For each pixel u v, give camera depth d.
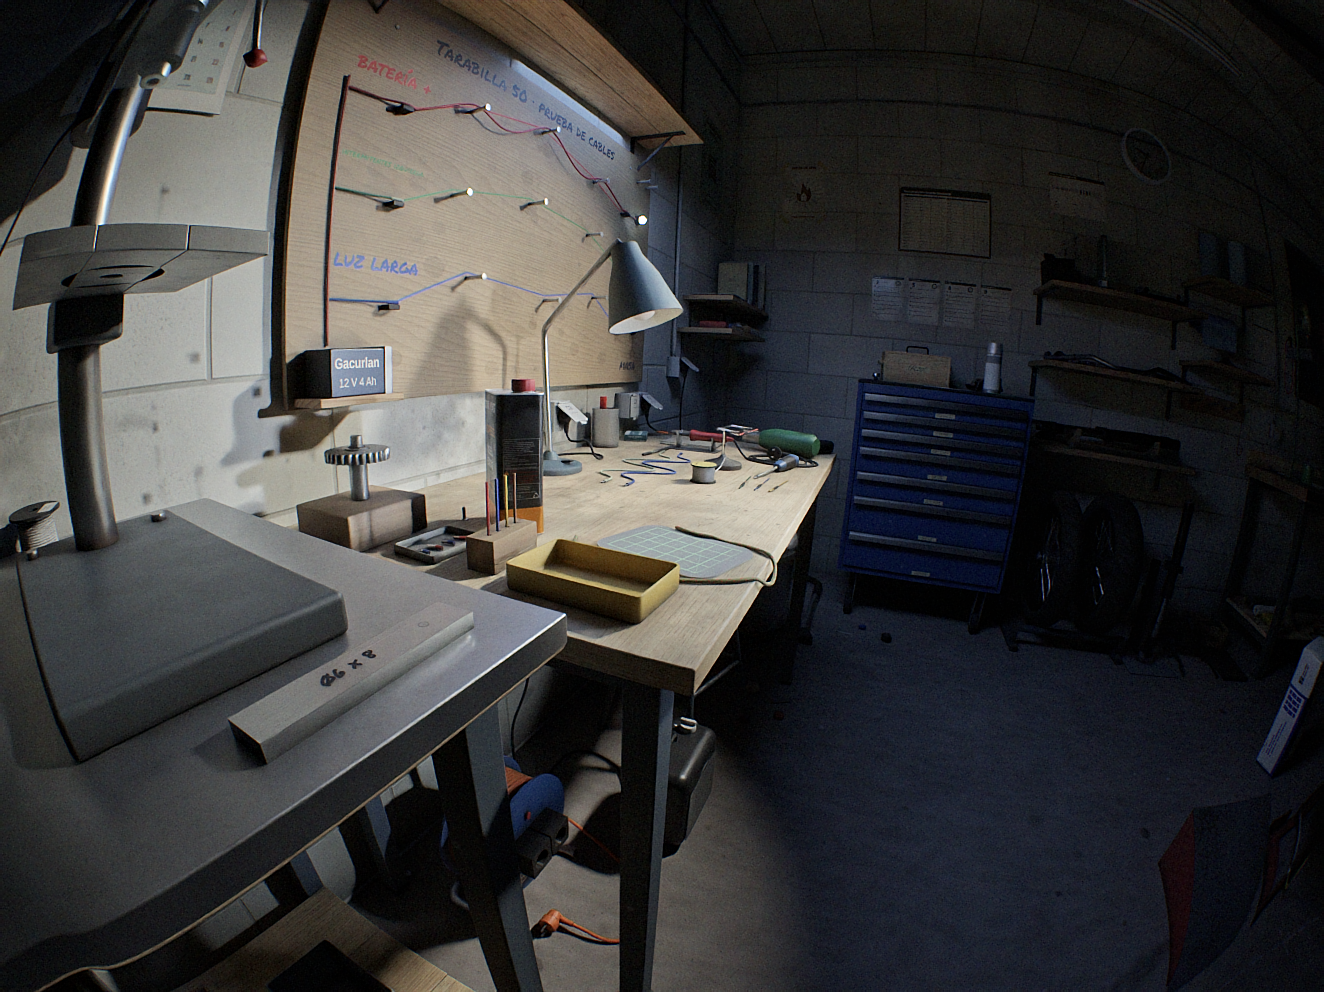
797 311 2.520
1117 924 0.642
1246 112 0.836
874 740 1.437
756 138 2.394
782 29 2.000
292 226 0.608
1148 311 1.749
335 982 0.504
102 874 0.089
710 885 0.967
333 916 0.629
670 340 1.972
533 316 1.166
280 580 0.307
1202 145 1.403
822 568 2.732
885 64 2.051
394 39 0.651
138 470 0.484
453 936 0.790
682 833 1.045
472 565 0.602
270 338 0.638
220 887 0.130
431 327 0.897
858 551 2.152
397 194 0.763
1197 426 1.813
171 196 0.444
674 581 0.564
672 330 1.955
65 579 0.247
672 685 0.439
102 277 0.213
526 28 0.852
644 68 1.462
